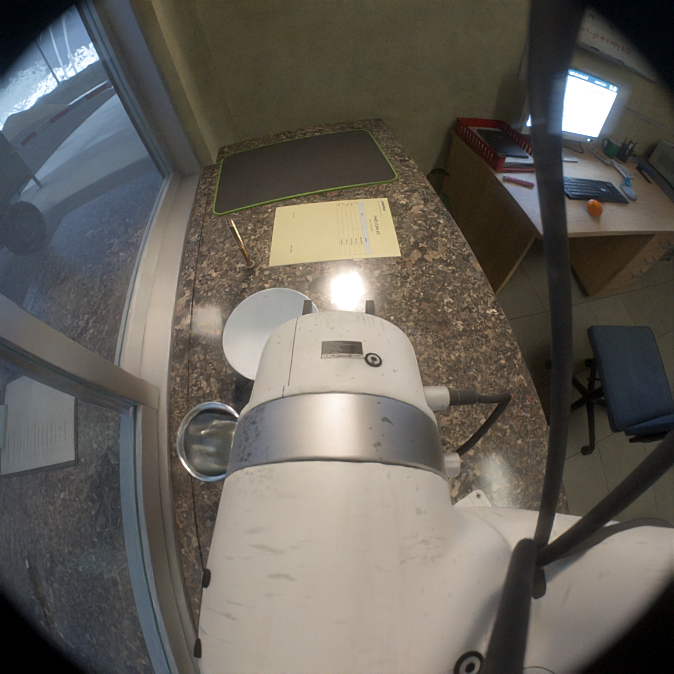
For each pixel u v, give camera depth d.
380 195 0.501
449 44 0.665
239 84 0.744
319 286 0.419
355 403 0.076
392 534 0.052
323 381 0.096
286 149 0.606
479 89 0.831
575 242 1.379
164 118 0.456
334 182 0.524
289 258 0.446
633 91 0.638
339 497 0.057
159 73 0.367
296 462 0.065
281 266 0.442
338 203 0.497
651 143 0.894
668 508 0.759
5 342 0.137
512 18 0.523
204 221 0.516
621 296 1.387
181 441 0.239
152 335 0.401
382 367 0.104
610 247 1.110
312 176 0.540
